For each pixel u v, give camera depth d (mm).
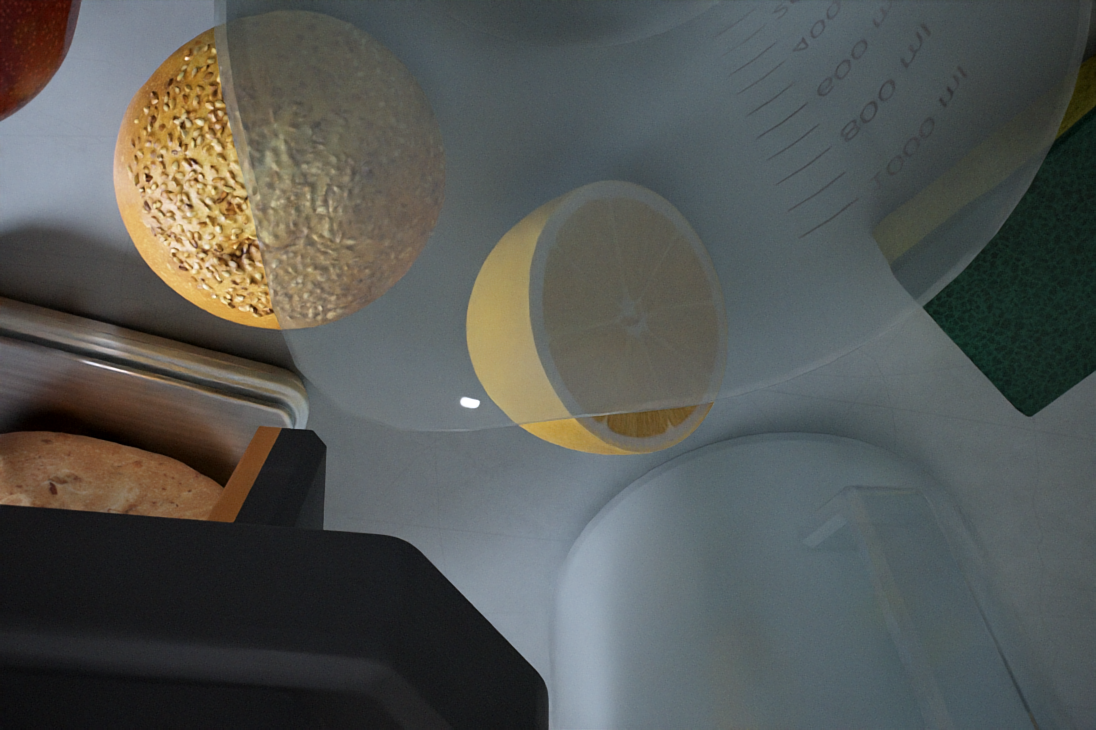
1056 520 451
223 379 397
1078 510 449
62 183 384
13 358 385
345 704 133
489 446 428
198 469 403
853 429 432
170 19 366
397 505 435
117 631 134
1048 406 431
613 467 433
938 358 422
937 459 438
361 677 133
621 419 361
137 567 144
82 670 132
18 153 380
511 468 432
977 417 432
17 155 380
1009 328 391
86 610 137
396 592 145
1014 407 431
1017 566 458
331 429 422
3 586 139
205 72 347
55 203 386
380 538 153
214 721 128
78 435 388
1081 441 438
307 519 201
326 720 134
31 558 144
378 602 143
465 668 146
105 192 386
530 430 372
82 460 377
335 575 146
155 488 381
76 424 395
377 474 430
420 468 430
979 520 449
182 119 347
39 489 371
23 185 384
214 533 151
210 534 151
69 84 372
